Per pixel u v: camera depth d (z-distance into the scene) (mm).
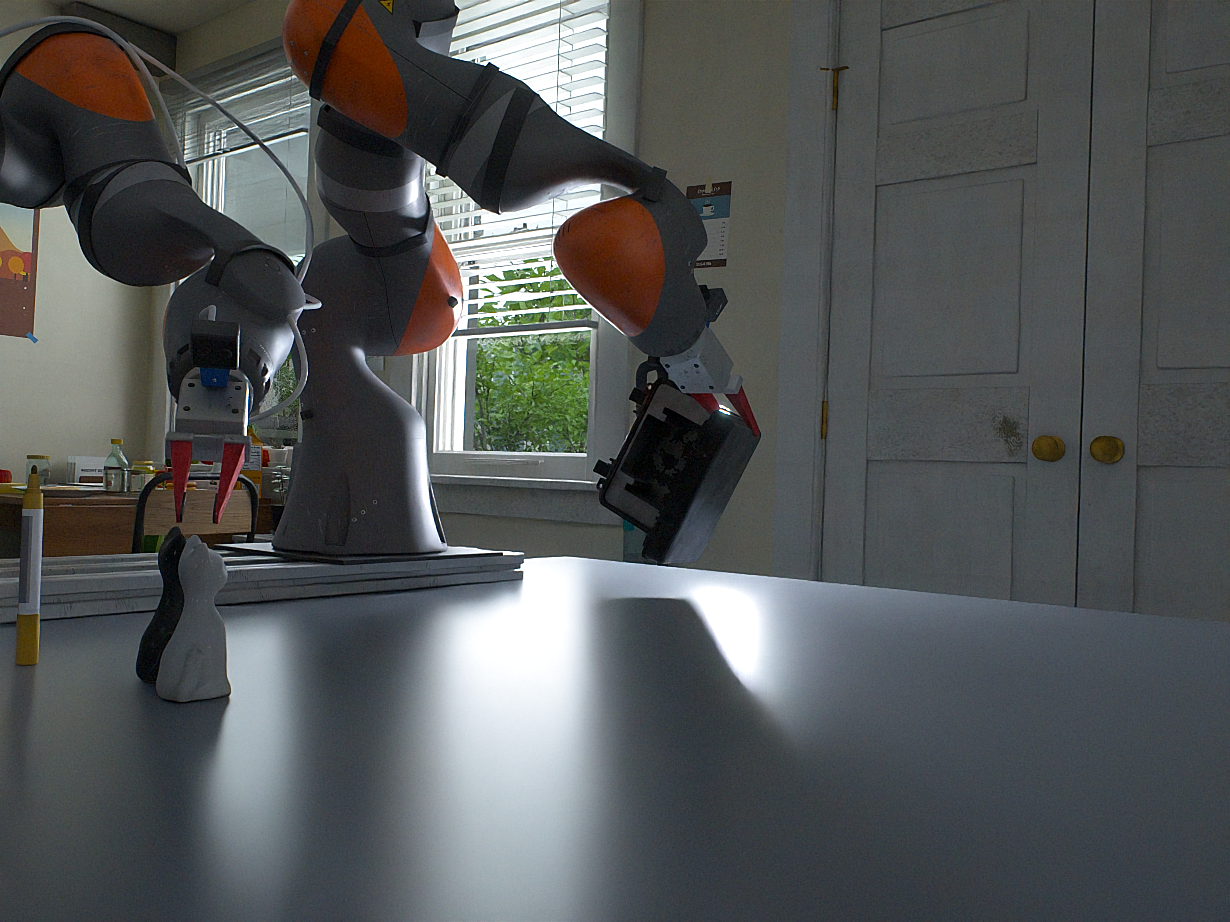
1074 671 1003
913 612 1409
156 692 779
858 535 2515
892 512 2469
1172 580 2103
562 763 630
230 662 903
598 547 3005
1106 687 929
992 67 2353
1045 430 2257
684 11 2872
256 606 1247
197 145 4501
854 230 2544
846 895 446
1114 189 2186
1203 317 2082
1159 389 2123
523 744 670
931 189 2440
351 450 1465
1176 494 2102
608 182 1244
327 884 438
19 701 737
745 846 500
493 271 3236
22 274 4182
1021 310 2306
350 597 1360
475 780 590
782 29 2682
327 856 469
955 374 2387
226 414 1012
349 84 1158
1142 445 2139
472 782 586
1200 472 2084
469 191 1216
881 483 2488
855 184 2546
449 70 1167
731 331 2751
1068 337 2234
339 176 1322
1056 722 785
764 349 2688
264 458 3949
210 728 682
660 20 2921
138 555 1387
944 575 2388
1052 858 498
